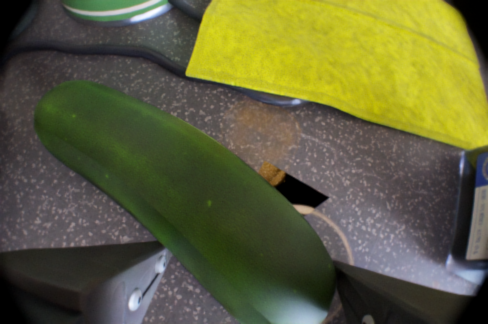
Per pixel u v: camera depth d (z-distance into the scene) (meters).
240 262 0.068
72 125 0.079
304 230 0.078
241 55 0.133
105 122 0.079
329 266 0.077
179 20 0.147
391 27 0.161
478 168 0.117
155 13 0.144
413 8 0.169
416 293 0.055
